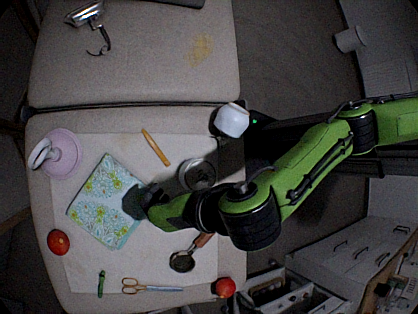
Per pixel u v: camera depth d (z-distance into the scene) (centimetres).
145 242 60.7
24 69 71.9
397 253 109.3
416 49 129.2
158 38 61.4
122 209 54.5
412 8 111.1
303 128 94.7
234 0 150.3
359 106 33.7
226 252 70.8
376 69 176.6
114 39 56.2
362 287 95.5
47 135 49.2
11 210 55.4
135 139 59.7
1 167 60.2
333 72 194.5
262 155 128.8
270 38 162.8
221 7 69.1
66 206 52.0
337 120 34.5
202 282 67.6
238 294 122.4
